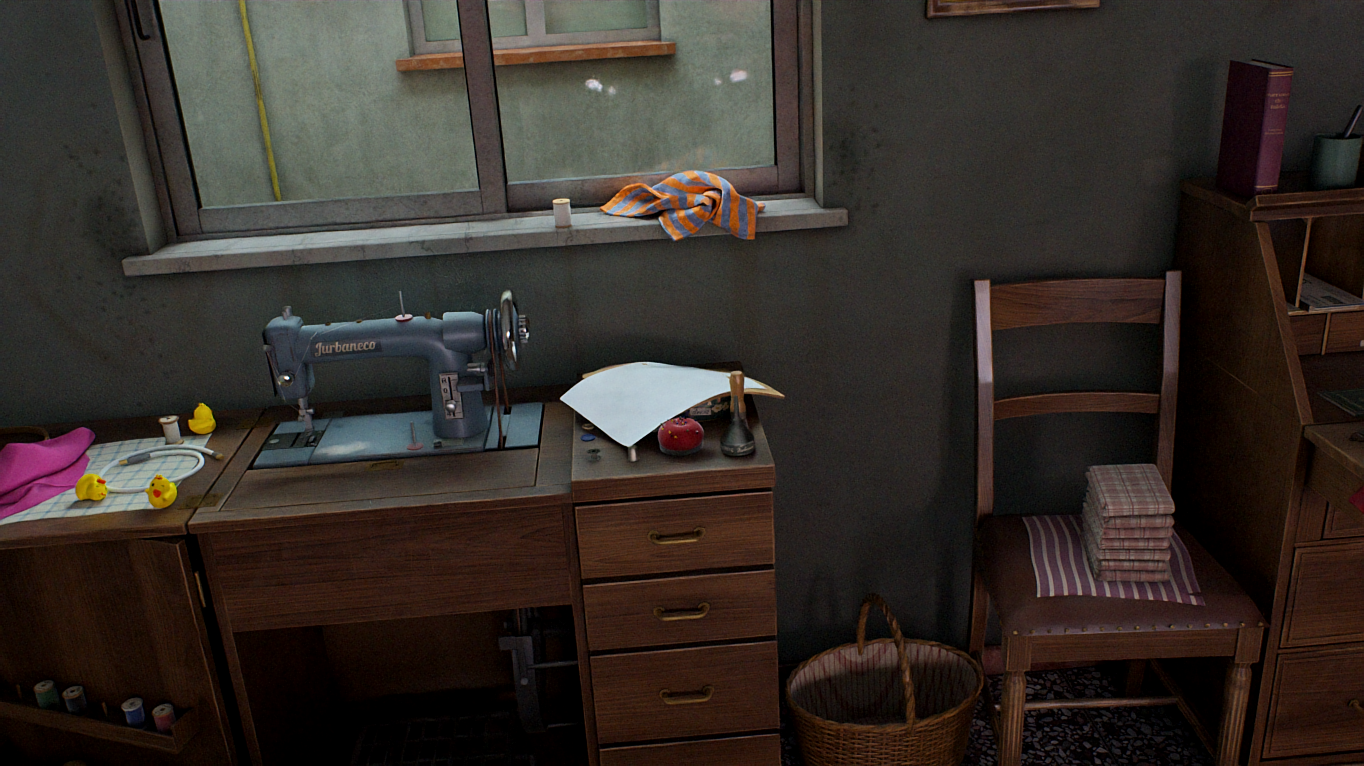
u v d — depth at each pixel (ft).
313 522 5.580
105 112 6.407
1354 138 6.356
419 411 6.634
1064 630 6.146
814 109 6.924
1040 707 7.115
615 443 5.969
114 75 6.413
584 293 6.979
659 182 7.212
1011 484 7.663
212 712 5.886
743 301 7.067
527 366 7.125
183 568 5.565
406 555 5.761
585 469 5.699
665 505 5.685
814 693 7.534
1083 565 6.488
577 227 6.759
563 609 7.530
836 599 7.897
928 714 7.693
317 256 6.685
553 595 5.903
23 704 6.124
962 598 7.964
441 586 5.839
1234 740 6.403
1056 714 7.727
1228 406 6.598
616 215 6.972
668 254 6.926
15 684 6.351
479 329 6.106
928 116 6.731
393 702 7.702
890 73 6.626
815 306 7.111
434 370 6.165
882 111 6.702
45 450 6.063
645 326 7.083
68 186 6.540
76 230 6.633
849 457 7.507
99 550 5.710
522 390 6.915
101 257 6.699
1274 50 6.729
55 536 5.513
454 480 5.816
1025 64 6.660
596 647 5.958
